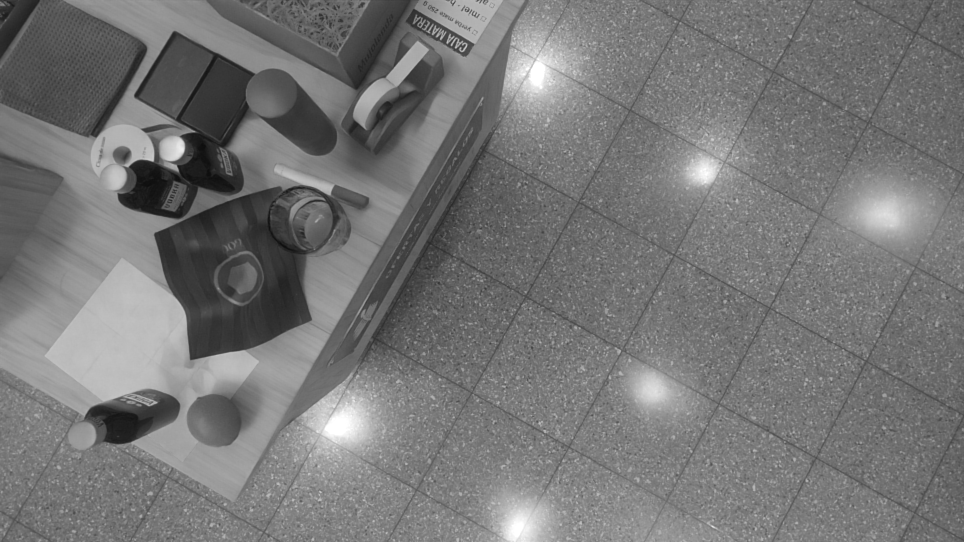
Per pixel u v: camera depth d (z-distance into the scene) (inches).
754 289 59.74
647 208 60.24
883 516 58.37
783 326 59.51
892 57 61.19
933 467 58.65
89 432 22.48
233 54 29.04
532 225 60.15
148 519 58.40
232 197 28.61
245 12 25.59
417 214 40.67
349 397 59.12
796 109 60.86
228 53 29.04
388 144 28.76
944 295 59.69
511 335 59.48
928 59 61.18
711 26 61.40
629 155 60.58
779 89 60.99
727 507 58.43
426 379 59.22
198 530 58.34
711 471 58.65
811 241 60.03
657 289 59.75
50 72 28.52
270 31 26.55
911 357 59.31
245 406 28.00
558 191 60.35
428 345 59.42
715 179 60.42
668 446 58.80
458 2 29.13
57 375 28.10
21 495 58.55
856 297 59.68
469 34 29.03
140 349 28.14
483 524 58.36
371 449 58.81
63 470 58.70
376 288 41.13
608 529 58.32
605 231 60.10
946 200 60.28
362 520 58.39
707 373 59.23
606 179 60.43
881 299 59.67
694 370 59.25
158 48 29.06
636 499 58.49
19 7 28.41
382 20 27.11
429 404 59.07
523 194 60.34
